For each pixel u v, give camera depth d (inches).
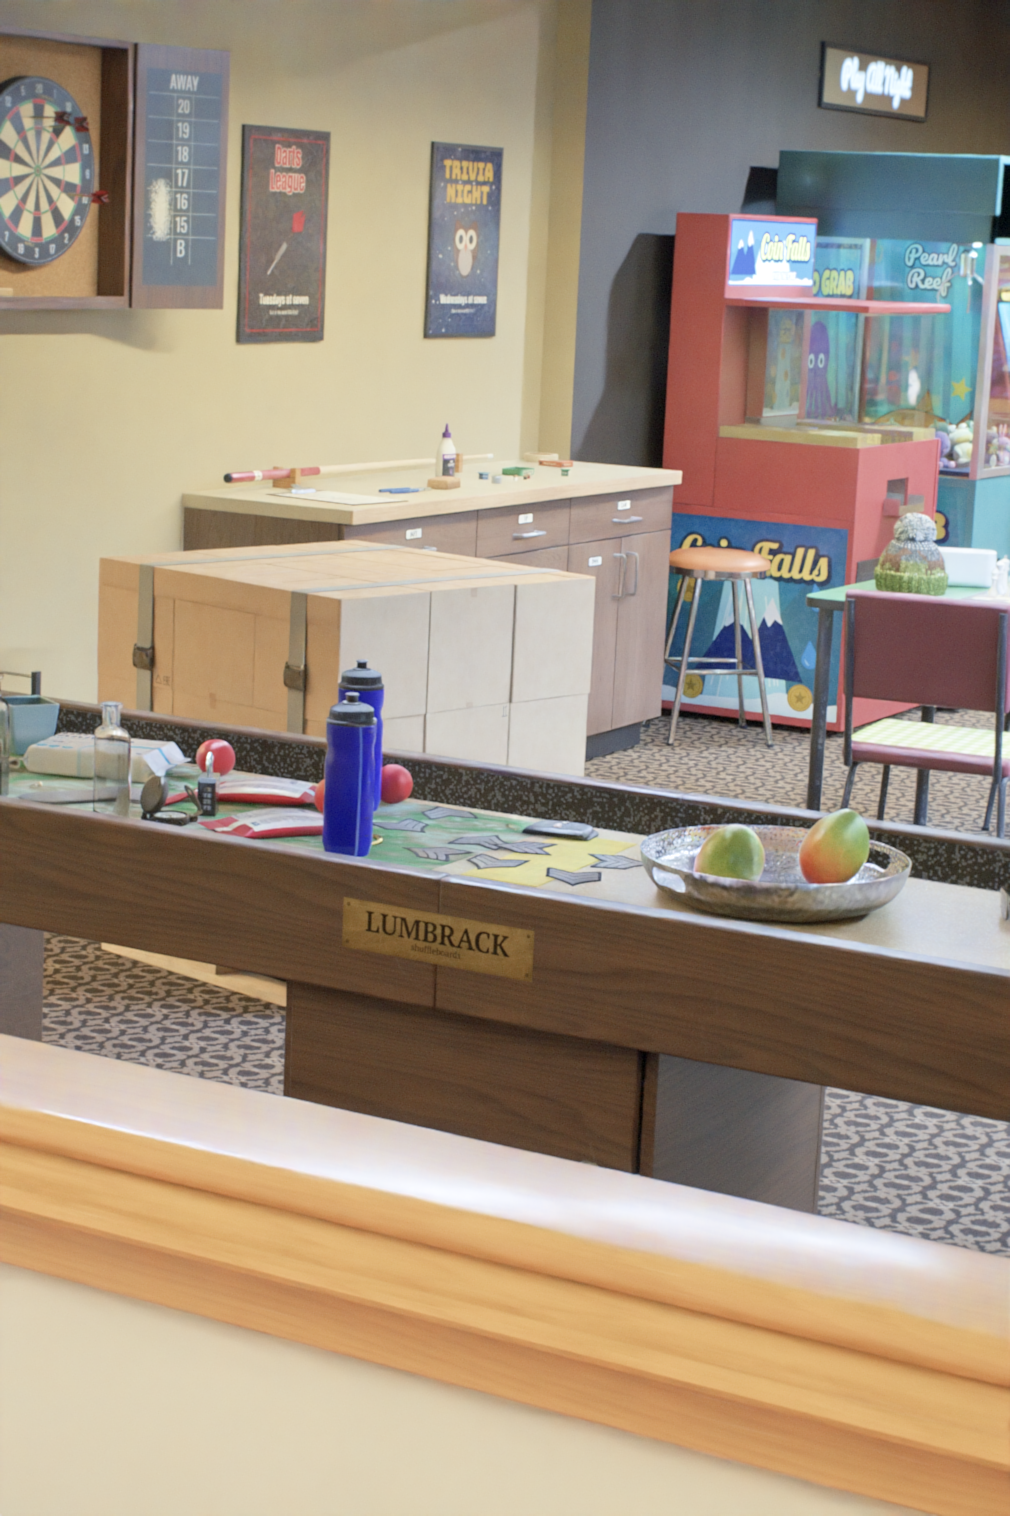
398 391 340.71
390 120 331.49
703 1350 82.69
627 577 353.90
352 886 154.72
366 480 328.96
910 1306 80.87
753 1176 164.36
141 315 294.91
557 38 363.04
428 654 236.89
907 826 170.77
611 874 163.38
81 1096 96.47
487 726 243.45
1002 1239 191.12
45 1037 227.35
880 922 154.83
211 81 289.24
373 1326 88.86
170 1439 94.23
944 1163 206.36
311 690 231.87
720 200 399.70
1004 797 269.84
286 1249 89.42
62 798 175.76
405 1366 88.47
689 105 387.52
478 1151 92.64
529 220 362.93
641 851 157.08
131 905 162.35
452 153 343.52
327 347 326.08
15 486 280.73
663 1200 88.77
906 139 456.00
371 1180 89.38
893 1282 82.68
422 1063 157.48
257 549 259.83
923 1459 80.14
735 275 379.43
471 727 241.99
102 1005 237.18
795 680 380.17
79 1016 233.66
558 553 337.26
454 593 237.89
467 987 151.99
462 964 151.92
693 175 391.32
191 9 295.62
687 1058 146.08
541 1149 154.45
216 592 238.46
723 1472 84.03
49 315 281.91
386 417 339.11
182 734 194.80
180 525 305.63
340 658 229.35
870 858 170.97
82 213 281.21
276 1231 90.29
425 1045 157.22
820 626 293.57
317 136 317.93
